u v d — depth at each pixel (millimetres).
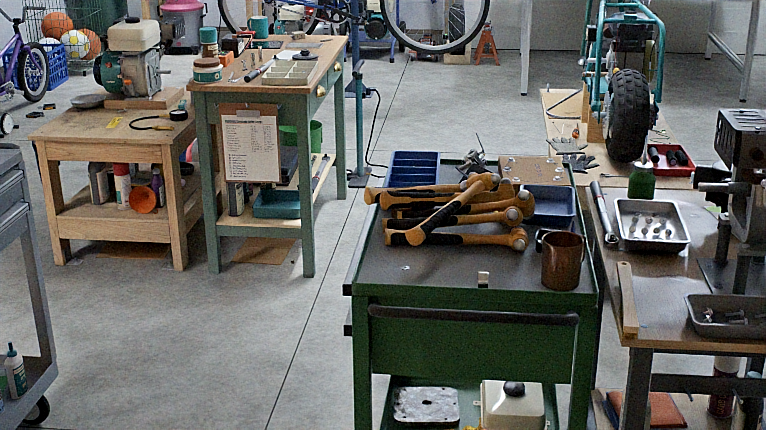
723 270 1968
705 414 2494
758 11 5888
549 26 7514
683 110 5958
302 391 2995
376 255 1957
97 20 7489
